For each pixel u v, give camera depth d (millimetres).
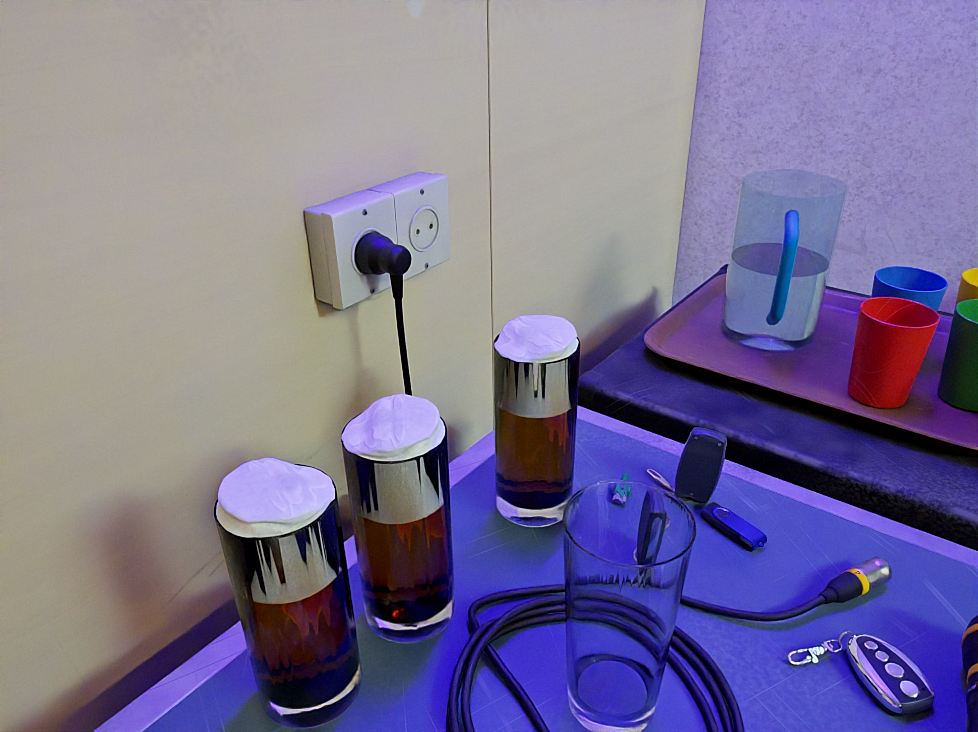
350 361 751
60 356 520
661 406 830
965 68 981
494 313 931
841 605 552
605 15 935
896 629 532
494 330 942
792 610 534
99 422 557
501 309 941
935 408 808
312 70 616
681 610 550
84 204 503
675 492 656
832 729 466
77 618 590
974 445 718
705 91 1195
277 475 423
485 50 777
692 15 1119
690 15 1114
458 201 813
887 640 524
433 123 747
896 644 521
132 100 508
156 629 655
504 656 518
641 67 1044
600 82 970
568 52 895
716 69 1171
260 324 649
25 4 443
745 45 1131
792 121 1134
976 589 563
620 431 748
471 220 840
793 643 523
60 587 571
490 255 889
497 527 631
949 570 580
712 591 565
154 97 519
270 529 394
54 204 488
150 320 566
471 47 758
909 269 885
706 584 572
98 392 549
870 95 1058
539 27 837
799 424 792
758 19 1106
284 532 398
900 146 1061
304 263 668
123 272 538
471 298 883
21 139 462
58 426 533
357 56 648
